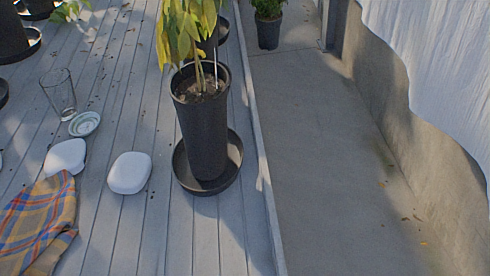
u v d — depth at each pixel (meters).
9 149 1.064
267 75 2.648
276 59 2.797
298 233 1.714
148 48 1.438
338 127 2.219
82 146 1.010
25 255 0.791
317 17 3.256
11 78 1.320
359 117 2.277
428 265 1.589
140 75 1.304
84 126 1.105
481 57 1.128
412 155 1.825
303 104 2.391
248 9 3.438
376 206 1.806
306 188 1.898
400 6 1.561
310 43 2.943
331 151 2.079
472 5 1.108
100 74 1.319
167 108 1.164
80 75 1.323
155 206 0.894
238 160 0.983
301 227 1.735
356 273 1.570
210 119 0.823
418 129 1.748
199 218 0.863
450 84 1.236
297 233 1.714
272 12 2.759
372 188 1.884
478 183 1.384
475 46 1.131
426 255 1.621
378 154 2.050
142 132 1.088
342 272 1.575
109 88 1.259
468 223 1.463
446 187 1.573
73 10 1.651
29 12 1.666
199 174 0.925
